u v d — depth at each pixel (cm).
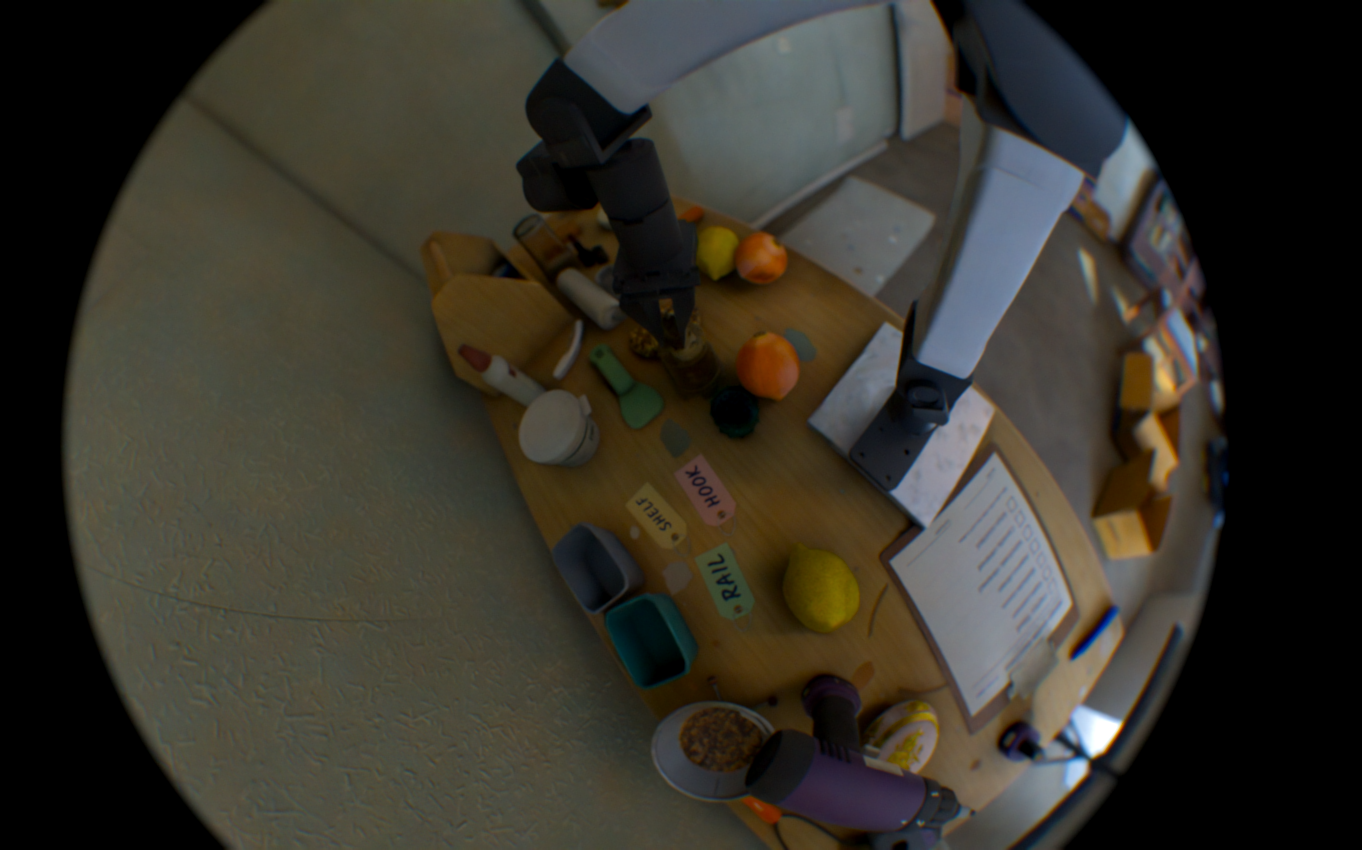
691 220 54.7
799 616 28.0
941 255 13.4
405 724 15.7
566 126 13.7
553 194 21.9
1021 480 24.1
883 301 111.9
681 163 101.4
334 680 13.4
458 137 63.0
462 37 34.8
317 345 32.9
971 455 27.0
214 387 13.7
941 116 114.6
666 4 5.5
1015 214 6.3
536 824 15.1
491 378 45.9
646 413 46.9
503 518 51.3
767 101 87.9
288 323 28.0
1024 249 7.3
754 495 38.7
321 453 26.0
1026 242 6.9
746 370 37.0
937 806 6.3
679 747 25.8
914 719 18.6
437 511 38.9
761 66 71.8
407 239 78.6
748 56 66.7
